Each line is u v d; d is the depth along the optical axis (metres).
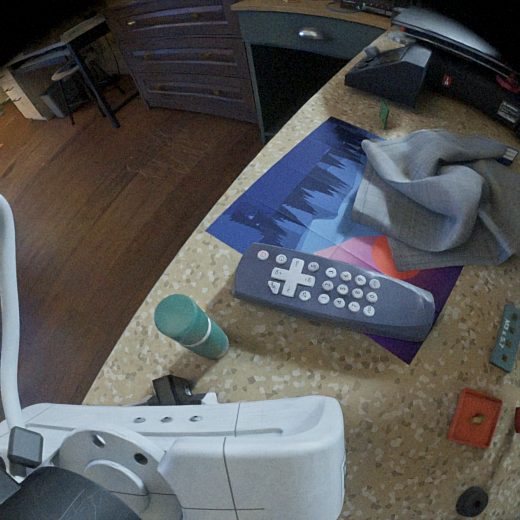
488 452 0.186
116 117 1.443
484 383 0.206
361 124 0.307
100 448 0.107
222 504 0.097
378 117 0.310
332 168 0.287
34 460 0.070
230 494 0.096
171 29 0.874
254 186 0.288
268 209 0.277
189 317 0.162
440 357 0.219
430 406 0.208
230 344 0.242
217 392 0.231
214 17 0.765
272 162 0.297
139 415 0.154
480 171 0.253
